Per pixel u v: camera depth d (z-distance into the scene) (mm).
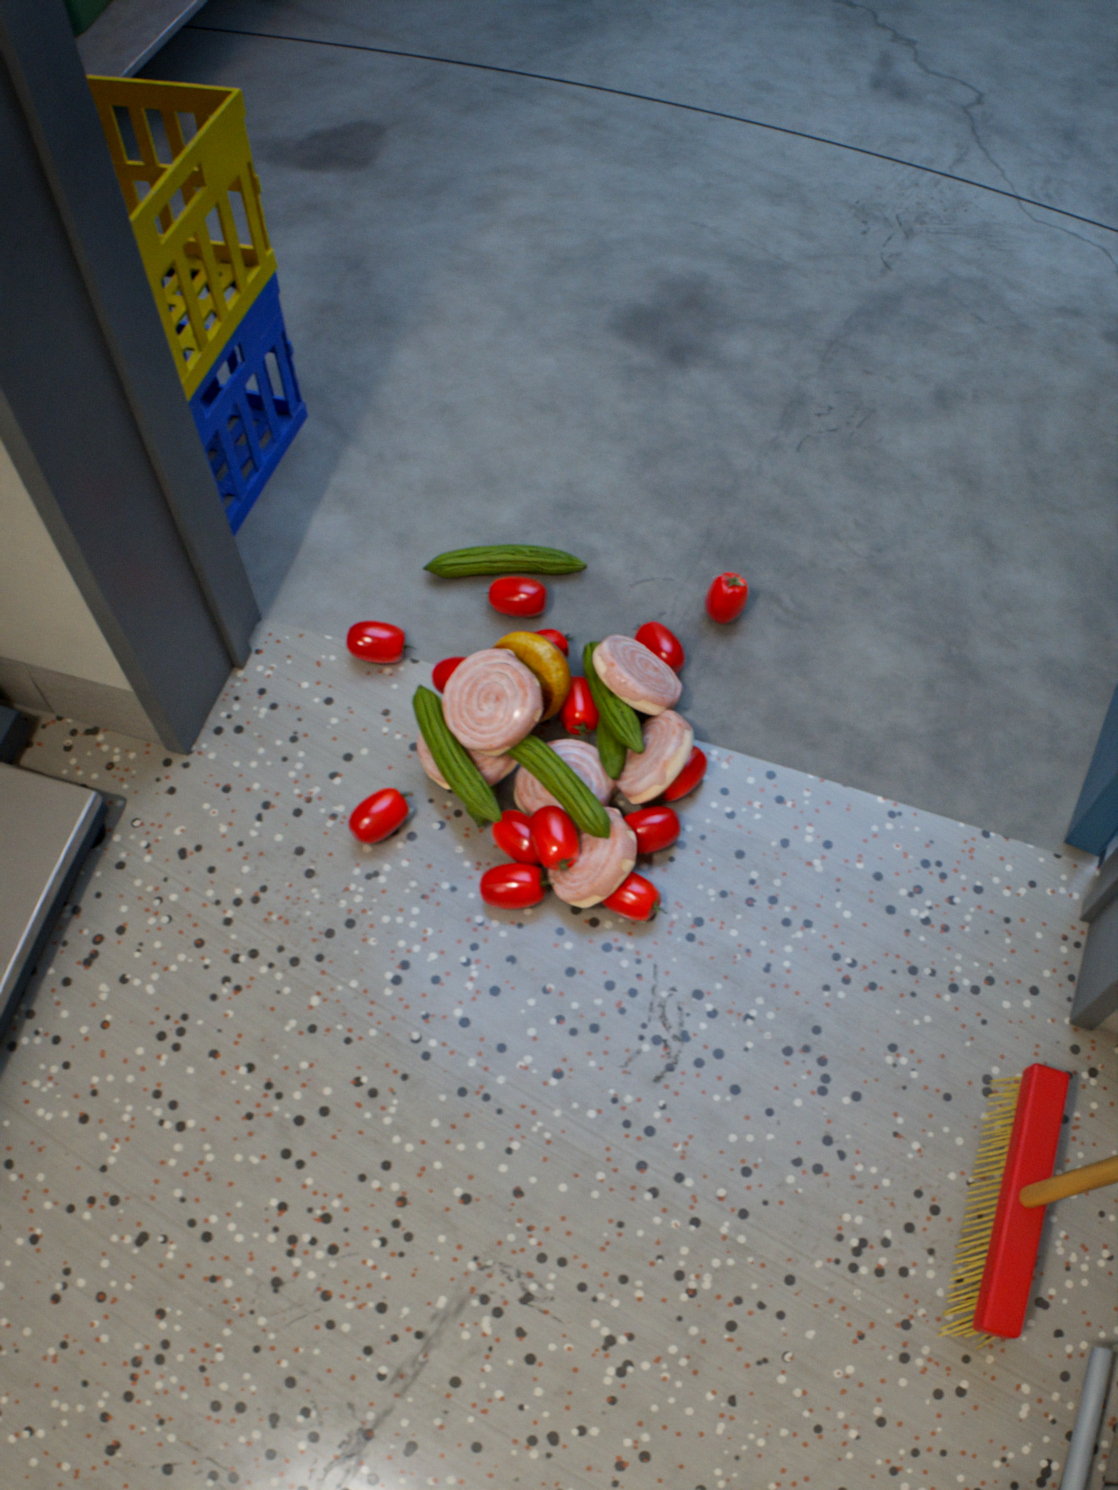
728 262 1781
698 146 1867
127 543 1146
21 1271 1247
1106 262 1887
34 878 1292
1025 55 2071
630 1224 1343
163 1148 1306
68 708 1409
